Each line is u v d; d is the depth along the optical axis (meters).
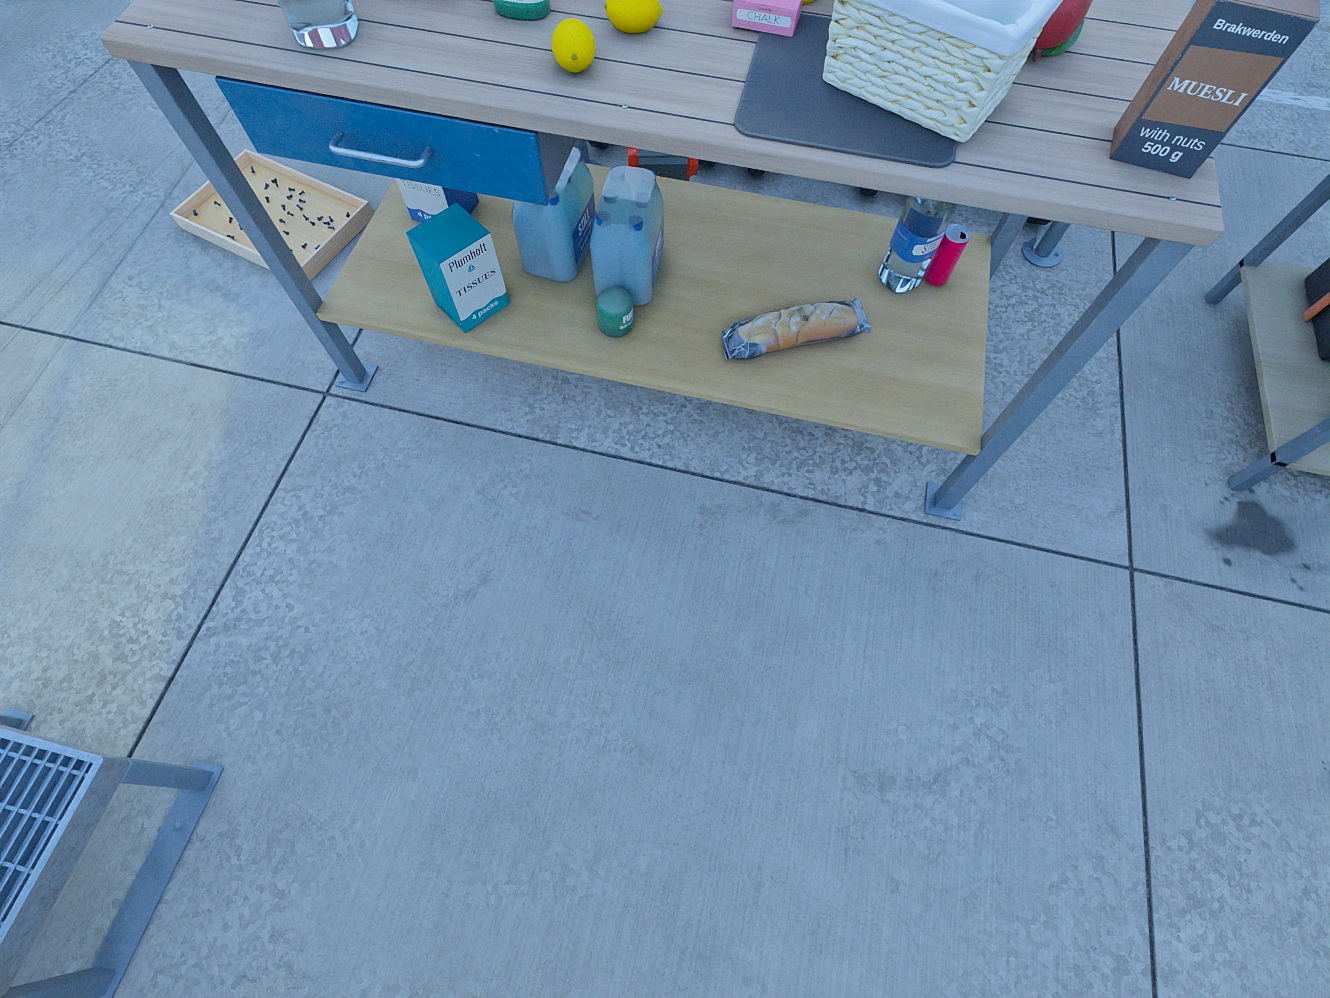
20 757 1.072
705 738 1.376
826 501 1.610
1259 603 1.507
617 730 1.381
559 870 1.273
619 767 1.351
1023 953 1.224
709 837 1.299
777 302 1.523
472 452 1.652
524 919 1.239
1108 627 1.481
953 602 1.502
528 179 1.019
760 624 1.477
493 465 1.638
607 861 1.280
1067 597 1.509
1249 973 1.214
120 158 2.078
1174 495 1.620
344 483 1.613
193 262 1.903
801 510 1.594
